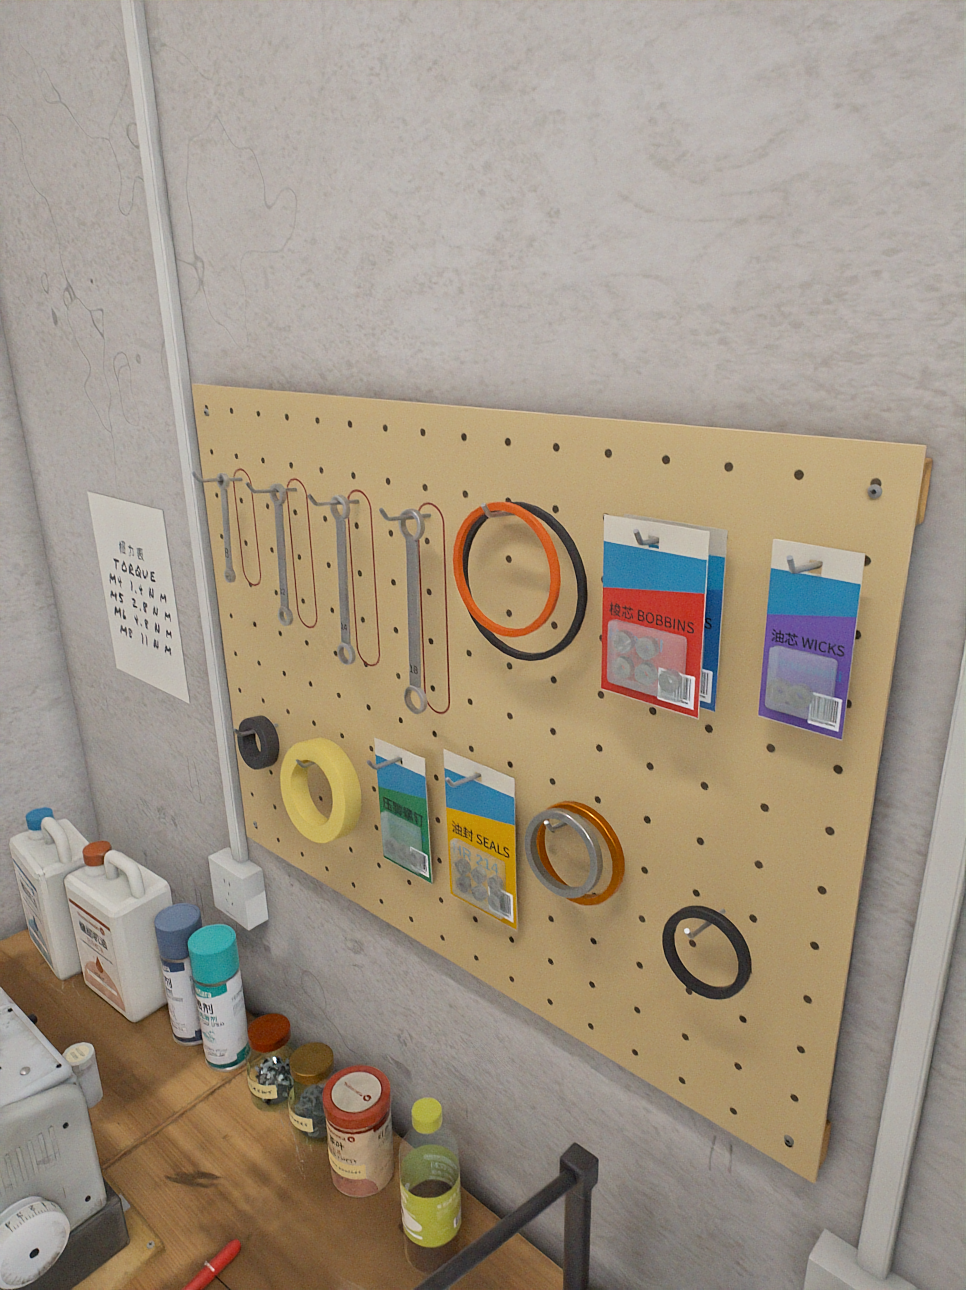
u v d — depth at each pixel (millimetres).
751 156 588
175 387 1088
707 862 737
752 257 605
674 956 748
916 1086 673
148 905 1359
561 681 790
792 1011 721
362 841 1068
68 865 1437
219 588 1130
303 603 1018
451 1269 676
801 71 555
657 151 629
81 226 1160
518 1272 1029
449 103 734
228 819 1297
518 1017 995
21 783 1570
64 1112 950
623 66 629
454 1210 1008
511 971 946
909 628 602
